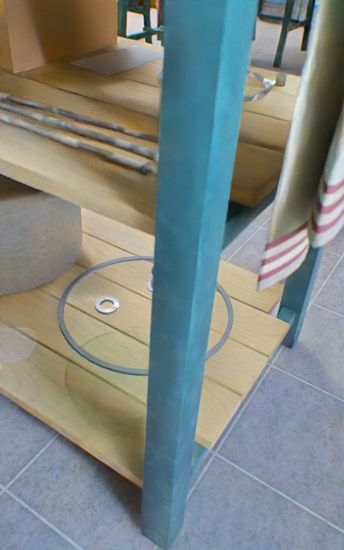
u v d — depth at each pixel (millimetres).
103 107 608
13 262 851
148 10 2830
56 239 885
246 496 745
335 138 355
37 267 882
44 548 671
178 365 465
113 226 1104
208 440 679
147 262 1001
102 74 718
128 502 727
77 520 703
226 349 817
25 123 526
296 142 372
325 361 975
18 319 847
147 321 860
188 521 710
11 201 779
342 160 356
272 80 718
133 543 682
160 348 468
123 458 650
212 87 313
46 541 678
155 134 550
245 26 312
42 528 692
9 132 528
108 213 431
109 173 466
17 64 693
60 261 918
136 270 977
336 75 373
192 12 298
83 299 898
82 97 633
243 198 463
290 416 865
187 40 308
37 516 704
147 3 2805
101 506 720
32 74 696
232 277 977
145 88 678
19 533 685
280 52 2687
